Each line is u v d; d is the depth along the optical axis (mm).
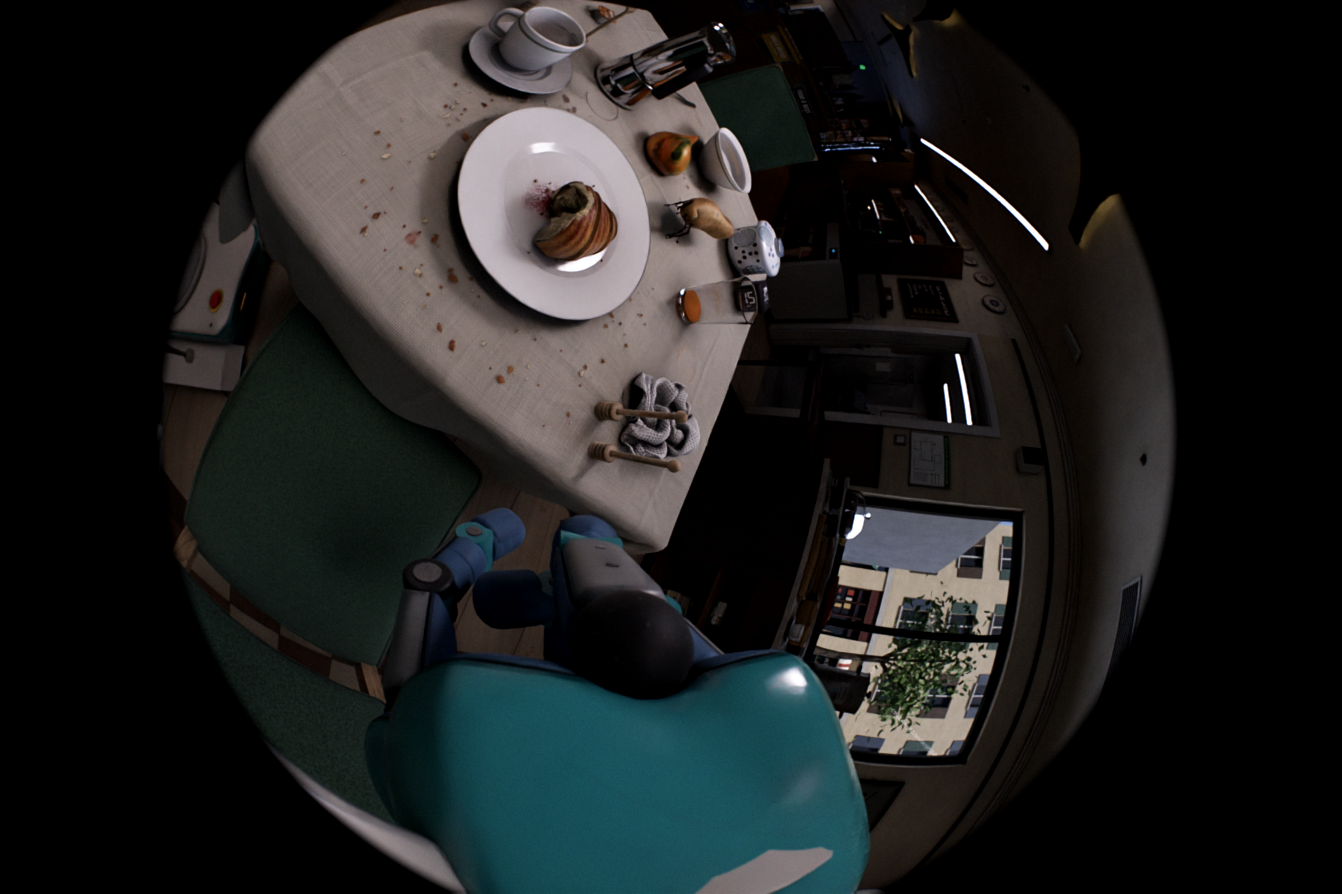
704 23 907
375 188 124
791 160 878
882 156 3527
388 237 149
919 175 4061
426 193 162
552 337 299
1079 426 906
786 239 2789
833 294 2565
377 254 146
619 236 338
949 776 462
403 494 382
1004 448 1447
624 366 389
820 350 6085
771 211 3265
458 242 201
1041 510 1072
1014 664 695
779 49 977
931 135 2548
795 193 3708
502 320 252
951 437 1733
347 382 295
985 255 2284
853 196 3279
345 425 298
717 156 428
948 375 3955
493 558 97
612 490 390
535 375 289
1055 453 1138
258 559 145
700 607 1602
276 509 191
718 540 1549
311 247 99
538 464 305
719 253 571
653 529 468
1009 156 873
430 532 420
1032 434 1331
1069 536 820
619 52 265
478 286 226
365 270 142
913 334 2327
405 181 143
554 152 243
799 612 1379
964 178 2141
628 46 273
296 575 202
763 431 2500
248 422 152
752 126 795
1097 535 526
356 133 82
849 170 3759
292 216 71
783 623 1175
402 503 380
